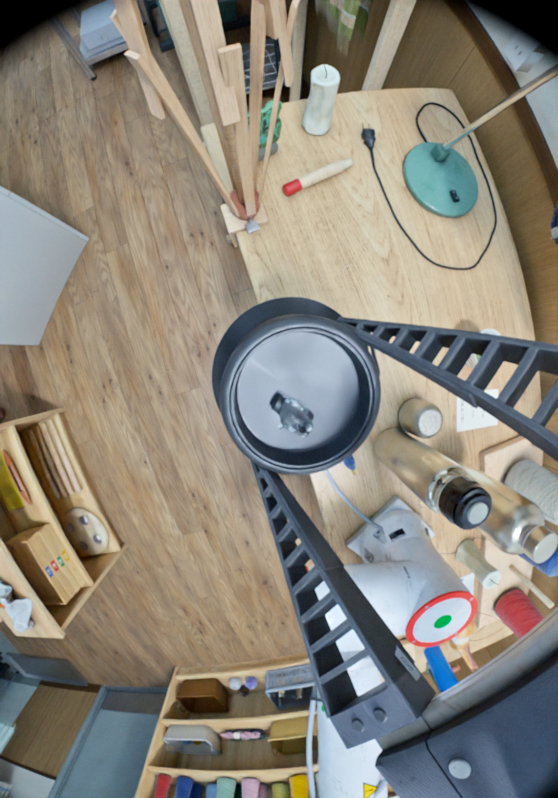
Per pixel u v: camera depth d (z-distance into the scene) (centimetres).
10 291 87.5
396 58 39.7
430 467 31.7
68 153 97.9
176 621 162.6
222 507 141.3
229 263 114.7
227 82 12.0
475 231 40.3
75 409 130.5
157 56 84.0
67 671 188.9
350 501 52.6
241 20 75.5
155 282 116.5
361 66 51.8
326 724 25.8
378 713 5.9
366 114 35.6
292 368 12.4
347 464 48.8
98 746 136.0
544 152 25.6
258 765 114.6
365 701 6.3
